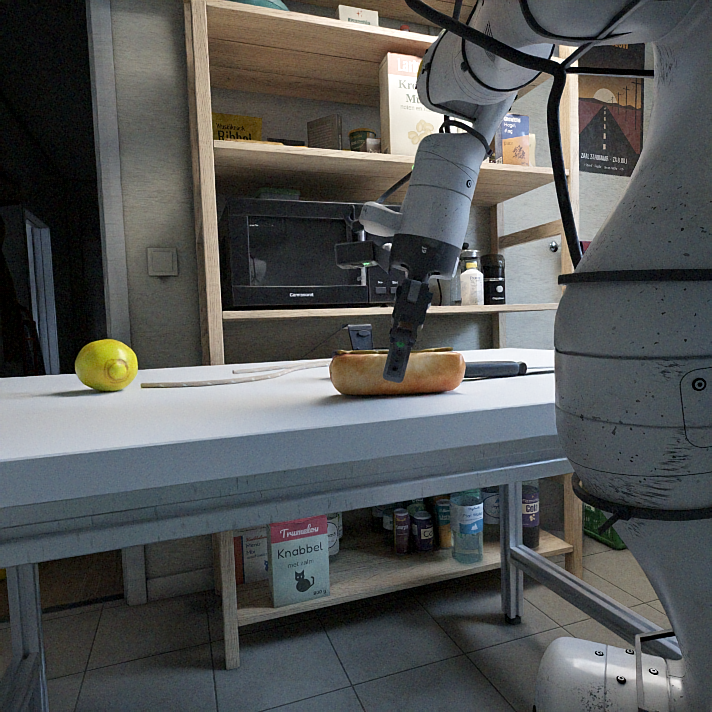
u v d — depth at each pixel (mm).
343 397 560
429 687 1171
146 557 1588
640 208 236
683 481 222
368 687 1178
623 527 248
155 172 1547
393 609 1497
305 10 1675
